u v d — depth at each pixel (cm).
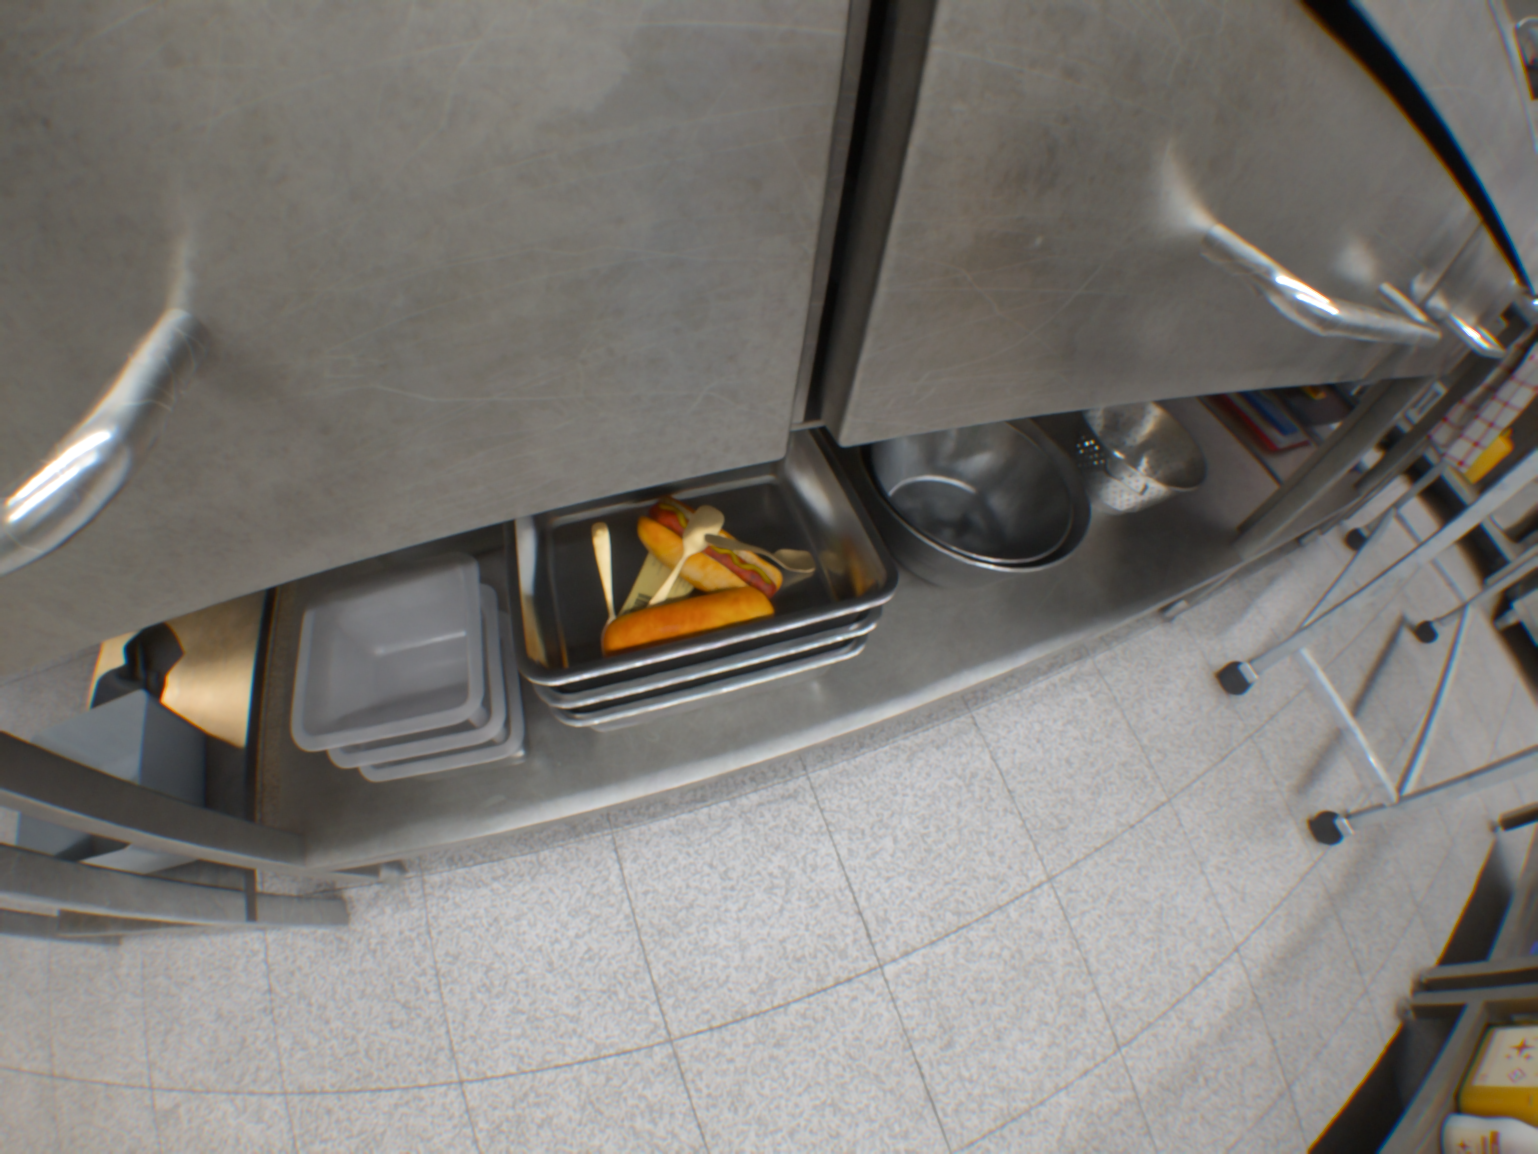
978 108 7.7
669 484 60.0
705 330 10.8
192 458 8.5
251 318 7.0
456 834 49.7
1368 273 14.2
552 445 12.1
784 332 11.4
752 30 6.0
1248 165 9.2
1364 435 47.6
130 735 48.2
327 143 5.5
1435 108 5.9
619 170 7.5
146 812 27.9
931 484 77.1
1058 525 61.8
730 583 49.6
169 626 61.6
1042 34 6.5
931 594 67.5
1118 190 9.7
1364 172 9.3
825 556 55.4
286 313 7.3
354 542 12.2
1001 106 7.7
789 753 56.5
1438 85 5.1
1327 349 19.0
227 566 11.1
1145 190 9.8
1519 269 20.3
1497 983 29.5
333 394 8.9
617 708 48.0
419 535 12.9
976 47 6.7
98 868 27.2
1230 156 9.0
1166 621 93.3
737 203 8.6
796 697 59.6
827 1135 49.9
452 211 7.1
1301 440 92.6
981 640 63.9
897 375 13.5
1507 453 90.7
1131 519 76.6
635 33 5.7
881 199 9.7
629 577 55.3
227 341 7.1
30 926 36.9
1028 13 6.1
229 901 41.6
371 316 8.0
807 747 56.9
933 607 66.4
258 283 6.6
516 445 11.7
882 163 9.2
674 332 10.6
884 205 9.7
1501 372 36.6
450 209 7.1
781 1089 53.6
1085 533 57.2
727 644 44.5
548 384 10.7
